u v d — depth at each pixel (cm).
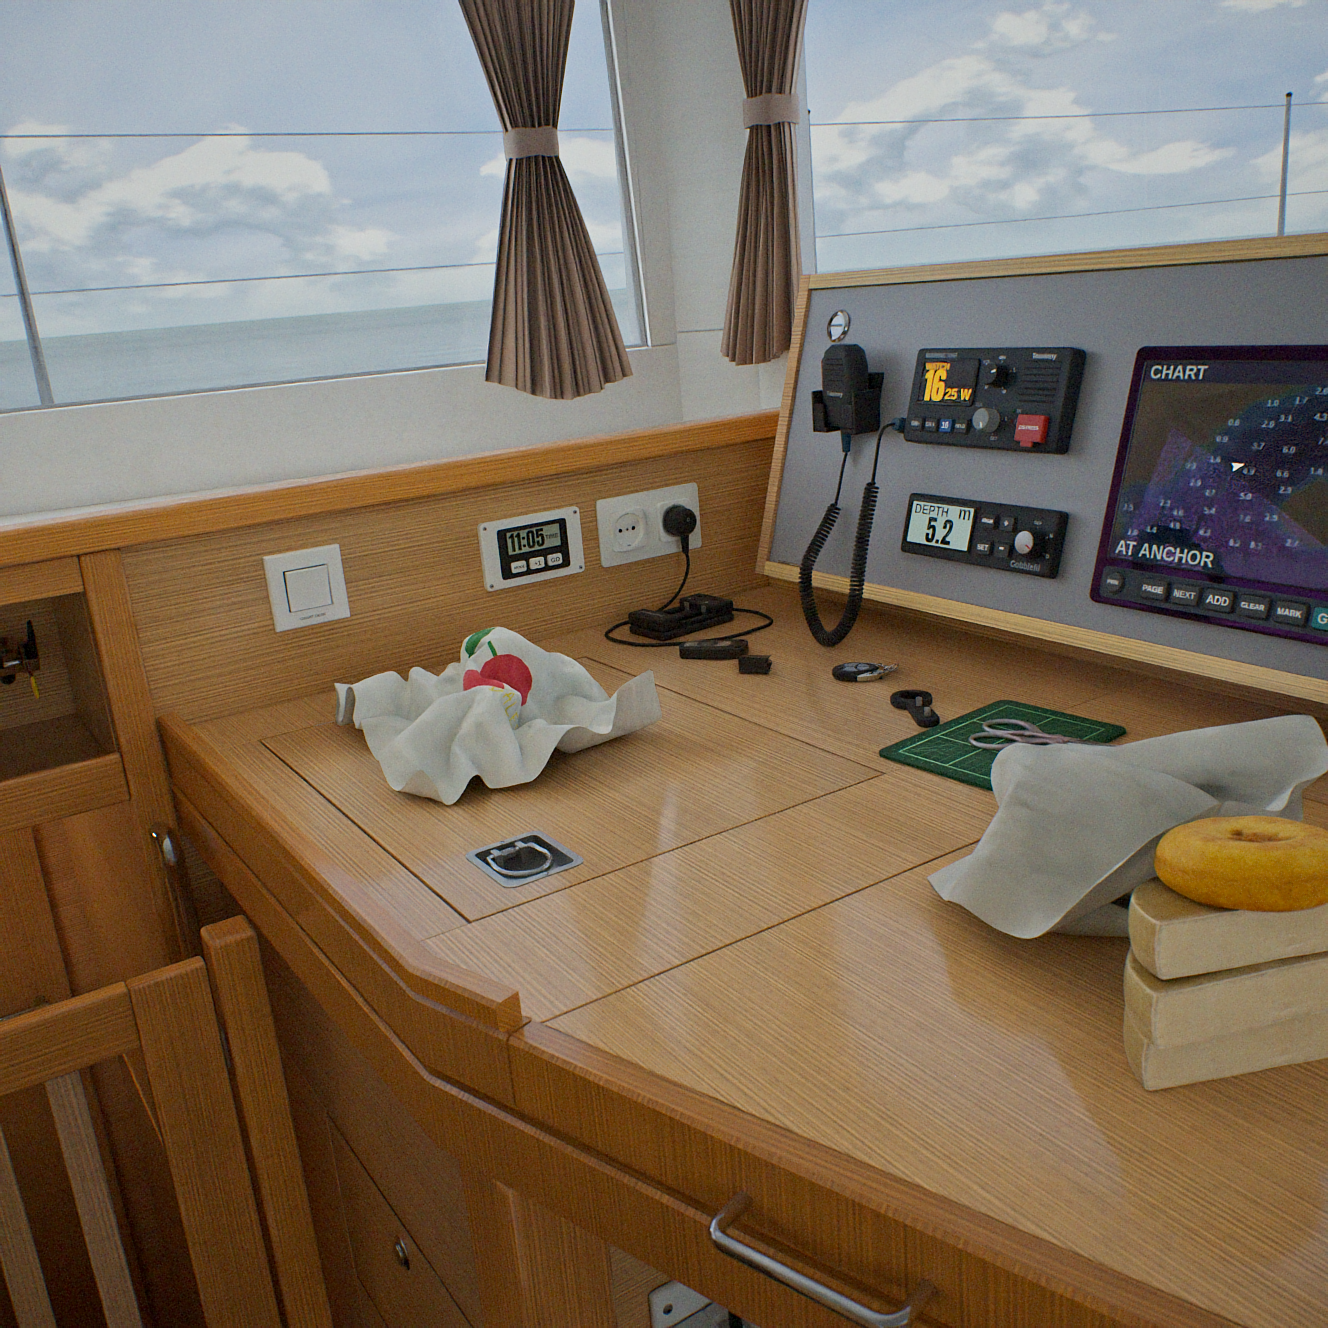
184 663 130.0
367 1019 86.9
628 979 76.3
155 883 131.8
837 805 98.5
